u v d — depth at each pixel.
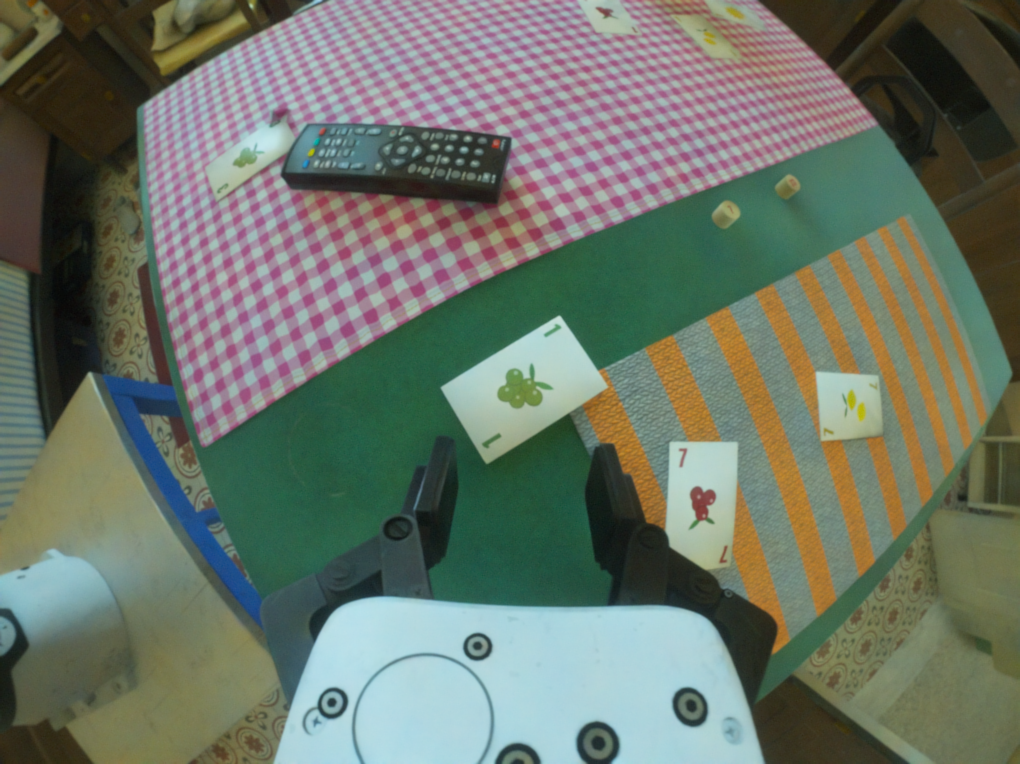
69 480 0.229
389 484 0.192
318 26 0.241
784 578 0.186
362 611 0.069
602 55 0.241
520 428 0.193
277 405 0.195
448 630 0.067
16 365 0.505
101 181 1.021
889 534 0.192
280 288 0.203
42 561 0.206
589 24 0.248
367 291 0.205
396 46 0.236
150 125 0.222
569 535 0.191
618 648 0.063
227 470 0.188
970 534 0.757
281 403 0.195
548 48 0.240
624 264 0.213
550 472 0.196
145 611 0.218
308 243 0.208
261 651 0.222
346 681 0.054
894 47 0.364
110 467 0.234
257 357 0.197
